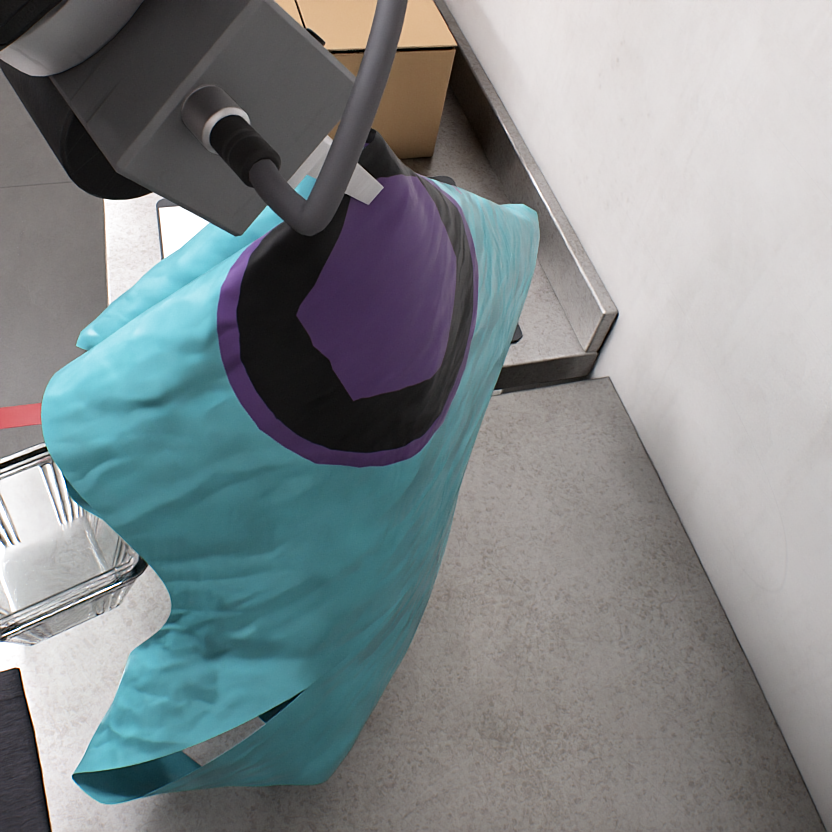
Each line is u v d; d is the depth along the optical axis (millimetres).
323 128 205
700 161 615
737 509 603
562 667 579
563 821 507
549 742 542
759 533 580
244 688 418
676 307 661
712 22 584
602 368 786
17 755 491
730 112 576
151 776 456
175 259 400
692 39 609
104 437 350
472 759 529
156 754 417
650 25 659
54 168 2164
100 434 350
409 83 875
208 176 192
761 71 541
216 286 334
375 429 370
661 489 692
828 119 488
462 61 1014
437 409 394
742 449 593
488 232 456
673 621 611
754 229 563
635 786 525
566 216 829
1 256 1936
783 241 537
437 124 926
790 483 546
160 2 189
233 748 420
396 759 525
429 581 484
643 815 513
